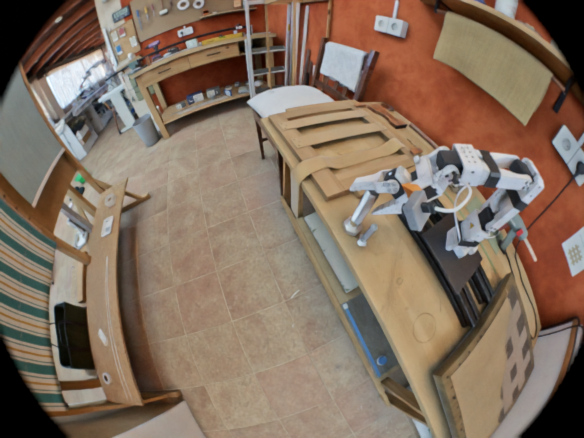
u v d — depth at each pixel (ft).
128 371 1.274
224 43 3.644
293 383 2.161
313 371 2.271
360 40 2.170
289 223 3.670
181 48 4.149
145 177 4.474
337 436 1.532
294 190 1.701
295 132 1.749
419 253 1.159
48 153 1.044
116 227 2.480
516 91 0.465
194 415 1.642
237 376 2.188
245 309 2.810
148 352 2.177
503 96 0.628
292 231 3.578
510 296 0.713
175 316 2.642
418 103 1.972
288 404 1.948
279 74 5.897
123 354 1.399
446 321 0.876
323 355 2.414
